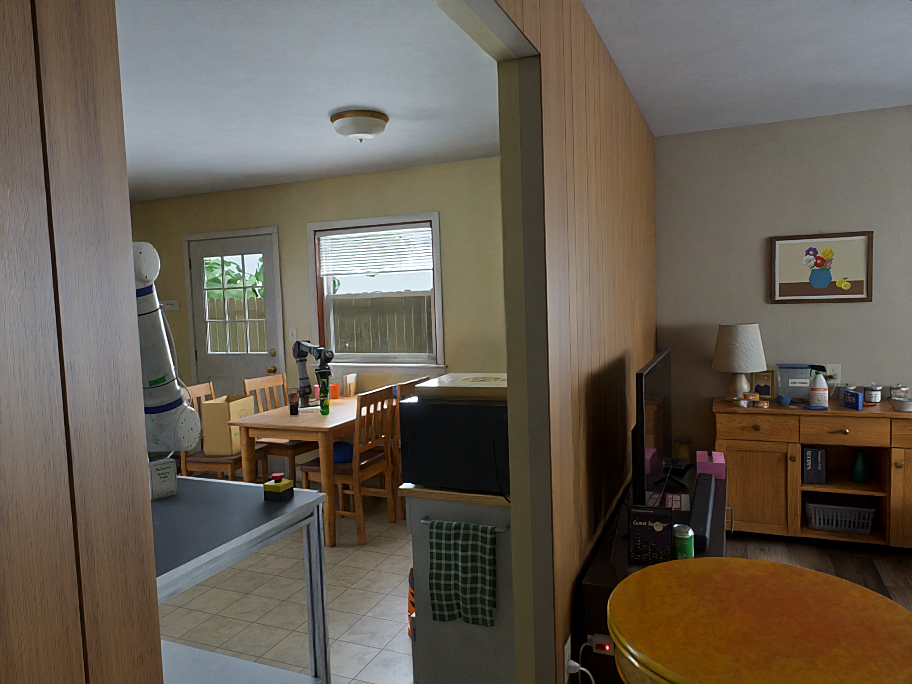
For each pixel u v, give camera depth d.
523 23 1.554
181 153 4.090
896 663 1.239
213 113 3.264
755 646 1.314
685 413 4.155
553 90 1.809
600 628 1.972
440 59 2.635
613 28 2.387
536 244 1.738
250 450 4.112
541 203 1.724
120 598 0.530
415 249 4.846
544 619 1.816
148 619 0.556
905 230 3.616
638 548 2.082
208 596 3.316
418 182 4.761
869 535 3.524
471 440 2.057
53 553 0.479
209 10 2.124
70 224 0.492
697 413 4.127
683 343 4.126
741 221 3.937
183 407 2.298
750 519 3.674
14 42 0.454
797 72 2.957
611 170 2.657
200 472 5.793
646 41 2.523
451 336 4.757
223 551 1.726
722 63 2.802
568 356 1.959
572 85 2.022
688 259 4.073
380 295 5.041
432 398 2.168
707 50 2.642
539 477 1.788
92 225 0.509
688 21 2.349
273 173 4.823
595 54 2.360
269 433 4.023
